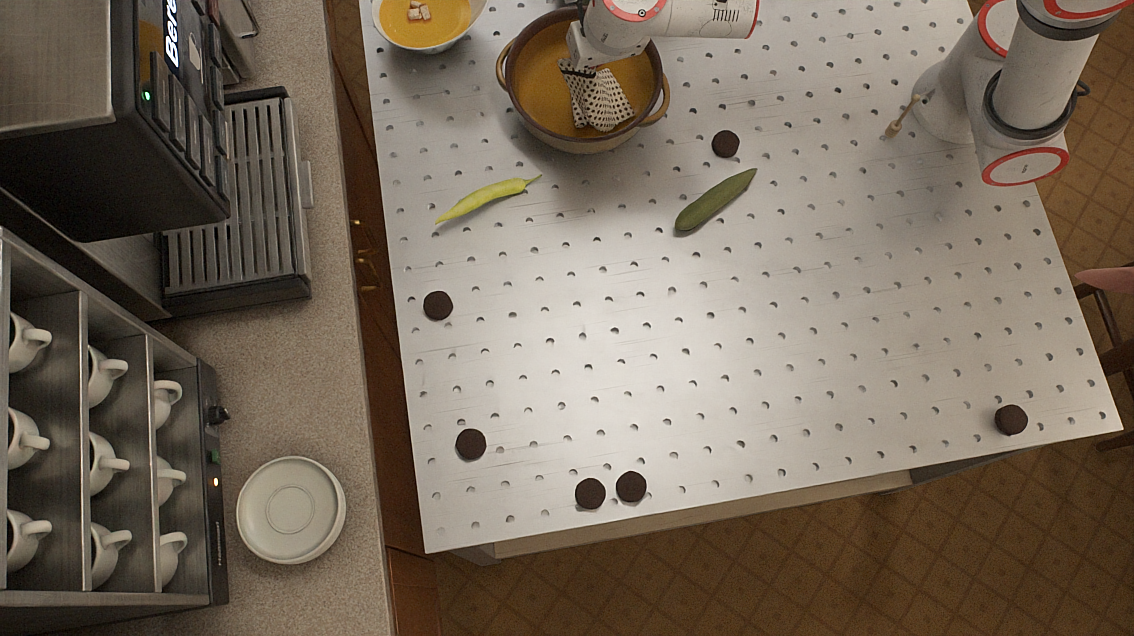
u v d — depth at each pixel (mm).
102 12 824
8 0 827
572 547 2102
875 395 1308
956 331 1340
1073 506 2143
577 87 1329
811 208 1412
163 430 1195
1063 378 1319
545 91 1445
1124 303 2304
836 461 1278
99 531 952
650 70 1402
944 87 1376
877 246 1381
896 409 1302
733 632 2048
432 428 1287
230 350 1308
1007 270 1371
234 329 1318
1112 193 2400
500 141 1429
